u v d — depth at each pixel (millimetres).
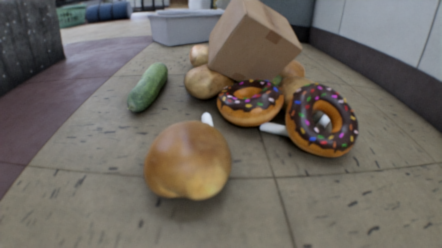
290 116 232
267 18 261
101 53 654
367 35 528
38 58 492
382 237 140
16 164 196
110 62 548
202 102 343
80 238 138
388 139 271
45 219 145
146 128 275
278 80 345
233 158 232
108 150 233
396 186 190
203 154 155
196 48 449
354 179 203
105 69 494
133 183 194
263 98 247
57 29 558
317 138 214
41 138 243
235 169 218
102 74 461
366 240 140
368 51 531
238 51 274
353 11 575
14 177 179
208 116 280
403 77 403
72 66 536
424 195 173
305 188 195
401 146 256
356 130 217
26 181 177
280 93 261
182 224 161
